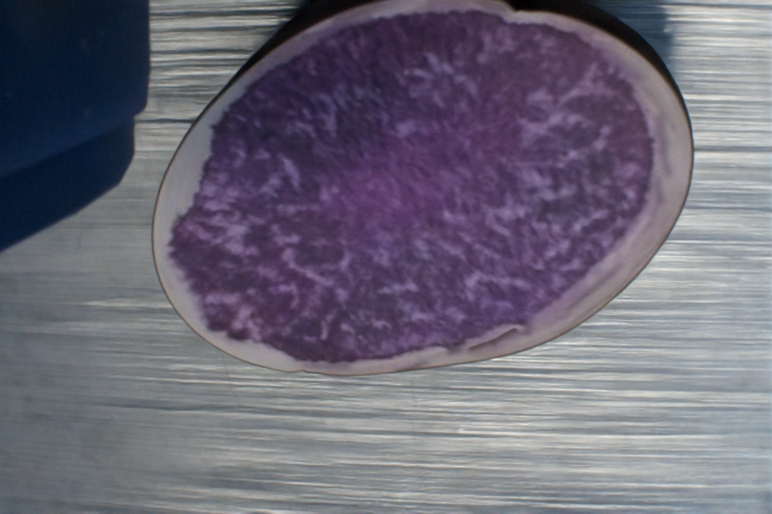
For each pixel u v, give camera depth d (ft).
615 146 0.506
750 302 0.648
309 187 0.545
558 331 0.571
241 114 0.527
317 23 0.493
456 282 0.564
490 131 0.512
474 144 0.517
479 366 0.705
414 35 0.490
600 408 0.711
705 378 0.685
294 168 0.540
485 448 0.745
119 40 0.171
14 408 0.793
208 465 0.795
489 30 0.483
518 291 0.561
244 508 0.817
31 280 0.718
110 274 0.705
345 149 0.530
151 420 0.777
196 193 0.557
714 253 0.632
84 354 0.749
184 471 0.803
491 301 0.567
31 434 0.807
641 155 0.506
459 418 0.733
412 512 0.793
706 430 0.710
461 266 0.558
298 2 0.580
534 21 0.477
